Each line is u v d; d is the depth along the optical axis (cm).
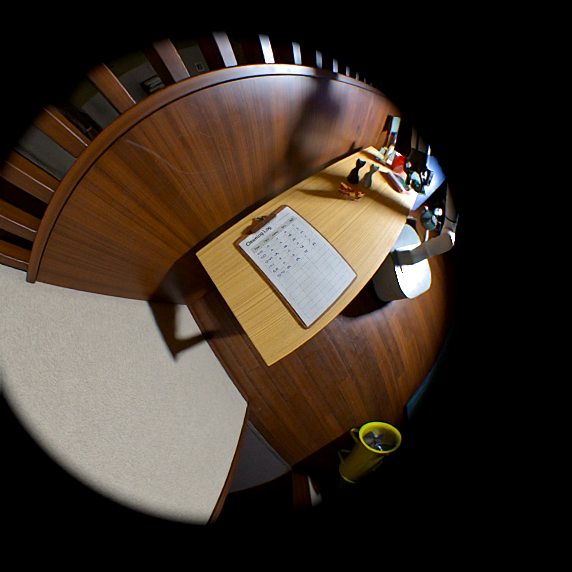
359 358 56.8
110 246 28.0
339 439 38.5
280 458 48.3
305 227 35.0
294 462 42.5
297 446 49.3
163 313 66.8
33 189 7.1
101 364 24.5
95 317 31.5
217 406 48.6
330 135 26.1
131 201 23.1
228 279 39.1
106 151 12.3
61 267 21.1
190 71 119.8
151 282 51.1
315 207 35.6
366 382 48.7
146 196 24.3
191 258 53.7
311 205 36.1
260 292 35.7
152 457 14.1
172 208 30.9
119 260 33.3
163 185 24.5
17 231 7.9
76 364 18.3
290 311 32.3
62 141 6.0
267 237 37.9
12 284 9.3
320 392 60.3
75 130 6.7
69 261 22.0
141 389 29.5
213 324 93.8
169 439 22.0
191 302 98.3
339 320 68.8
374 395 41.4
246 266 38.3
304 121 20.3
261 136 23.0
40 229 11.6
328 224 33.3
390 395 33.3
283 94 12.5
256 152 27.1
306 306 30.9
